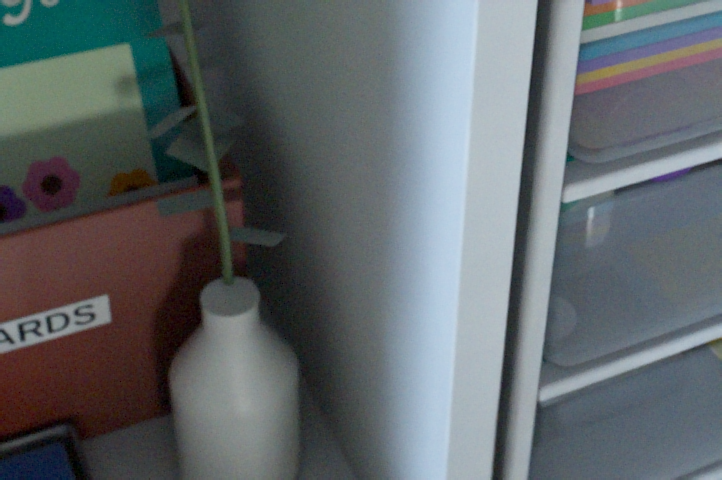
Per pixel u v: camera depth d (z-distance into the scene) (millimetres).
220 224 431
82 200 480
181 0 397
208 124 416
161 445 490
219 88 537
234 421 442
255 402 443
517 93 329
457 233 349
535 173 359
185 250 463
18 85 467
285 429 459
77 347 463
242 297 439
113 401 484
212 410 440
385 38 363
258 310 441
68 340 459
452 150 339
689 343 437
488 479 412
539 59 341
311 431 502
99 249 445
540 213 366
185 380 444
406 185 374
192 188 451
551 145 353
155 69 488
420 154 359
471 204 343
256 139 504
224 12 504
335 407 490
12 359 452
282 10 439
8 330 444
